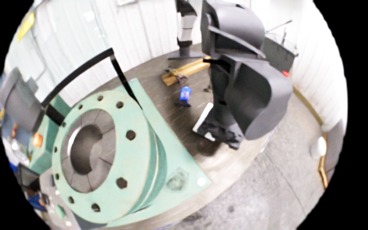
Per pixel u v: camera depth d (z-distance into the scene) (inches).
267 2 26.04
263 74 2.31
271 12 32.39
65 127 5.83
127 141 4.85
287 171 23.60
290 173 21.98
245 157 8.96
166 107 14.44
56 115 6.64
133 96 11.17
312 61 21.87
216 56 4.20
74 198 2.53
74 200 2.43
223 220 20.55
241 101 3.28
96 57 6.84
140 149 4.55
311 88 30.85
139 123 5.43
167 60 22.52
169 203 6.65
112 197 3.07
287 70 13.16
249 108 2.87
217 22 3.01
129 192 3.29
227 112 6.10
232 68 3.53
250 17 2.65
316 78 23.04
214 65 5.39
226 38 3.38
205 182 7.53
